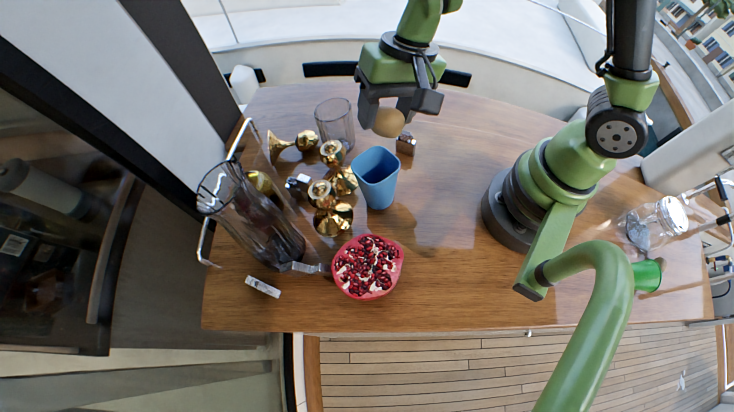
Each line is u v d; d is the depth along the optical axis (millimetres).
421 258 410
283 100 358
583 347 123
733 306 1895
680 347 2001
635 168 805
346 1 1045
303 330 320
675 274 695
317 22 937
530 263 321
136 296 188
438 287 415
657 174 733
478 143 486
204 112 193
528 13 1973
